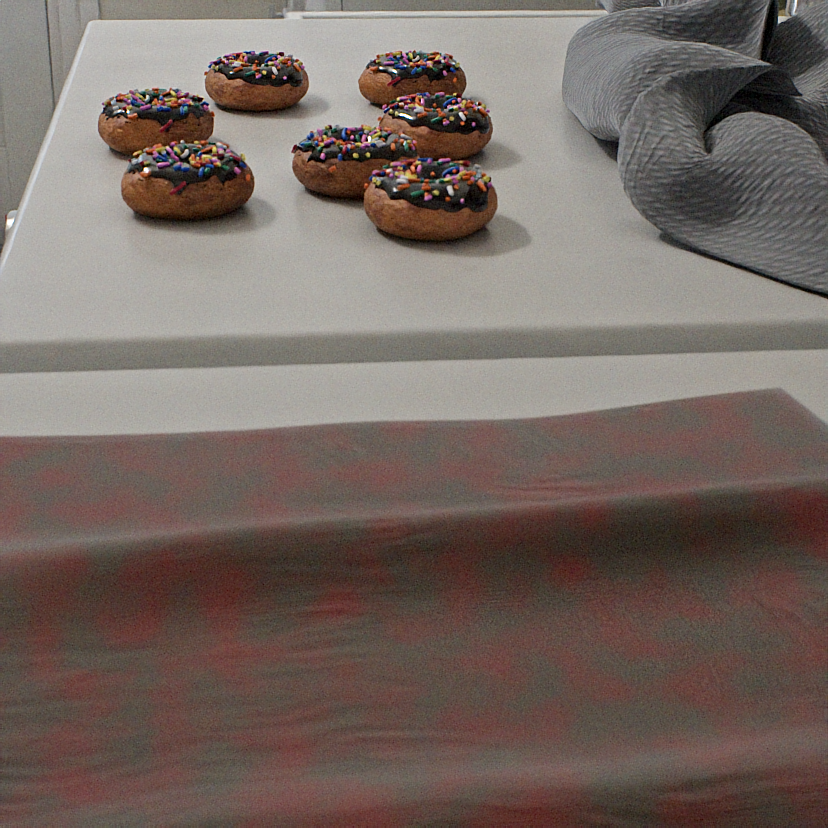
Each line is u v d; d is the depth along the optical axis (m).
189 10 3.550
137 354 0.647
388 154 0.818
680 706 0.417
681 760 0.380
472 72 1.101
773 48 1.009
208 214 0.785
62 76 3.580
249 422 0.575
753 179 0.764
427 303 0.689
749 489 0.494
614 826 0.357
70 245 0.751
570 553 0.470
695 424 0.576
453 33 1.224
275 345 0.653
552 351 0.667
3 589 0.451
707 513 0.485
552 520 0.474
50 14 3.520
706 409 0.588
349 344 0.656
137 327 0.658
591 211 0.813
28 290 0.695
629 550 0.474
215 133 0.942
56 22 3.528
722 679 0.428
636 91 0.858
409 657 0.435
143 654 0.434
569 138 0.944
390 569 0.464
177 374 0.614
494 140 0.937
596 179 0.866
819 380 0.618
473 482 0.531
